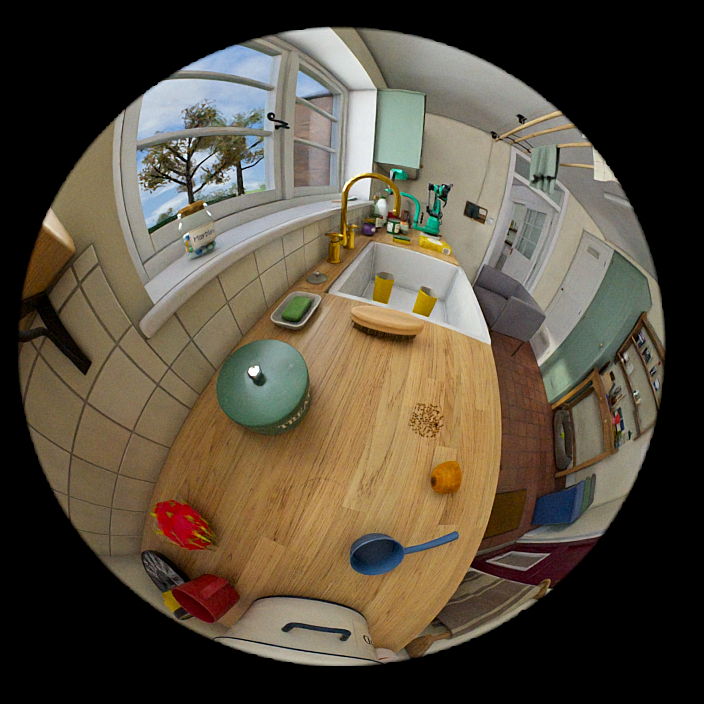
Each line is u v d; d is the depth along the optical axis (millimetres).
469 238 1432
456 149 677
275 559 108
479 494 169
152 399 163
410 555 116
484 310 1476
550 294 1176
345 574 98
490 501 151
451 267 768
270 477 206
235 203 355
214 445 223
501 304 1337
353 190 898
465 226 1352
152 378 164
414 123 360
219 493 170
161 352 177
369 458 236
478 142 455
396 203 449
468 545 100
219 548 94
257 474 206
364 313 367
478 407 282
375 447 247
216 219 329
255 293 369
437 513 163
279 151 343
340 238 620
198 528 90
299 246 463
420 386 317
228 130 134
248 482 195
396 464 228
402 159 632
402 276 930
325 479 213
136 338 128
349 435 260
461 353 372
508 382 1302
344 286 567
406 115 320
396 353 365
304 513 174
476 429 253
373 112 349
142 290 124
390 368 342
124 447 87
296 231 417
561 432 726
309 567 105
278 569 94
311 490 200
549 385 1129
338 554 127
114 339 90
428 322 433
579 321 670
